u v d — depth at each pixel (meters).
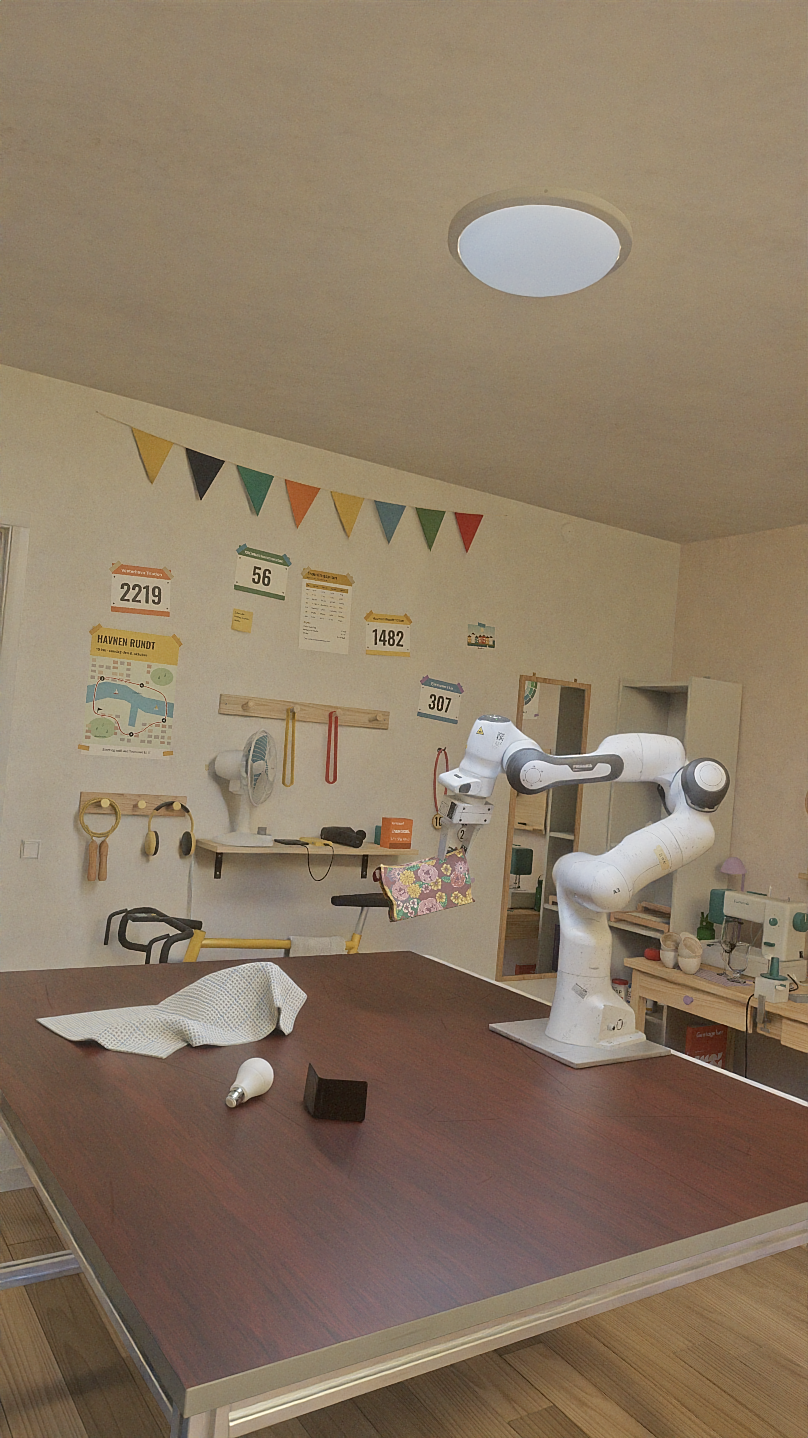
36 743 3.128
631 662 4.539
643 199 1.875
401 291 2.336
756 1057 4.115
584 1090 1.801
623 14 1.418
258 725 3.540
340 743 3.723
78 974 2.323
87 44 1.575
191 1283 1.065
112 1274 1.077
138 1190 1.268
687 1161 1.512
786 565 4.191
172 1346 0.954
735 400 2.839
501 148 1.754
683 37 1.452
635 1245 1.233
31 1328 2.418
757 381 2.690
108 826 3.258
